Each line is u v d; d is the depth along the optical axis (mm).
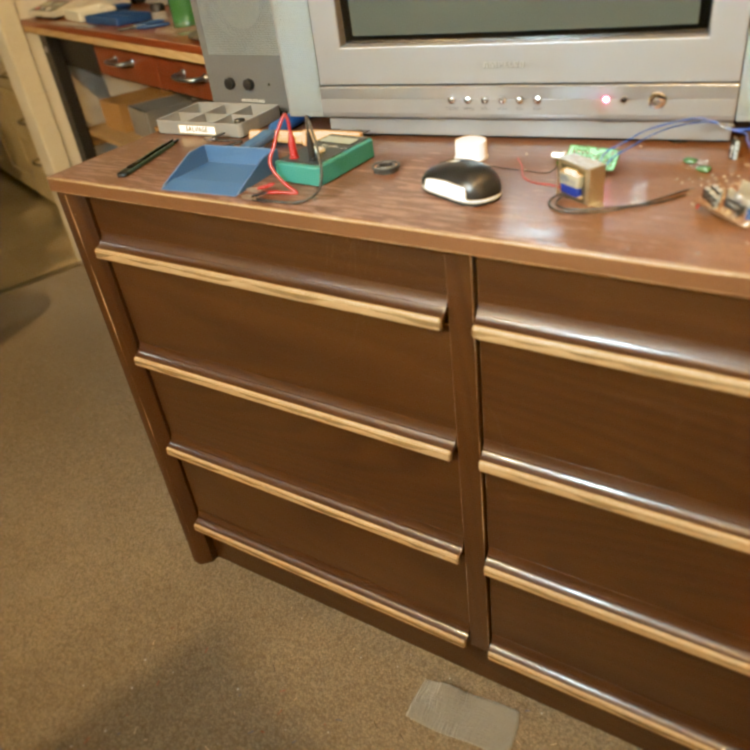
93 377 1970
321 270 818
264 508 1169
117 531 1461
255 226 836
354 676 1138
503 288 703
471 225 684
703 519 713
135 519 1486
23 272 2630
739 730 863
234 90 1152
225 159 920
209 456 1156
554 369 722
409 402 858
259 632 1225
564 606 909
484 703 1078
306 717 1089
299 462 1046
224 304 942
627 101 806
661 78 783
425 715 1072
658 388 672
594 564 841
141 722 1108
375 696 1106
